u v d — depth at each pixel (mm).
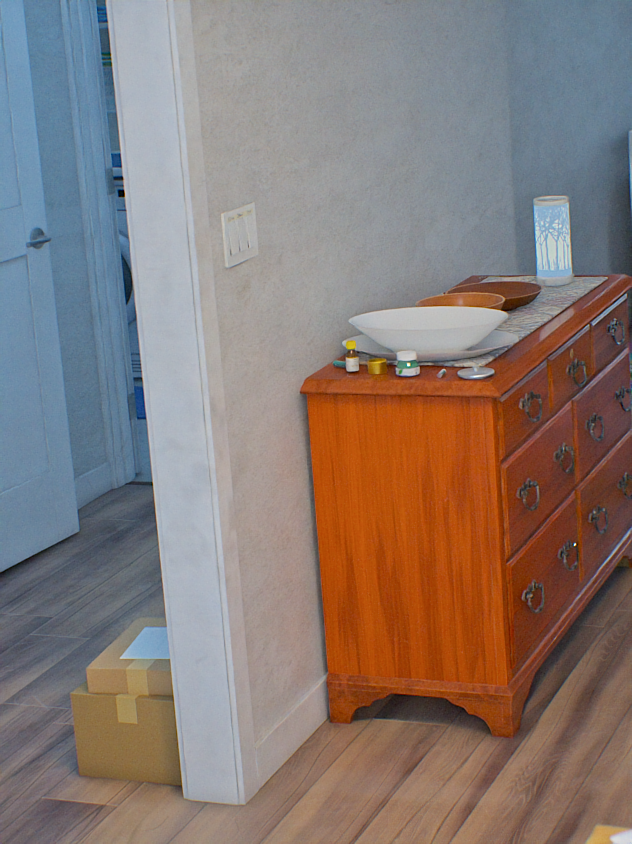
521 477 4609
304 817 4276
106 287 6794
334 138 4777
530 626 4706
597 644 5133
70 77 6575
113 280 6843
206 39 4118
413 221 5304
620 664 4988
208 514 4202
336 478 4608
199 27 4087
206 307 4116
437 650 4622
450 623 4592
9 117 5991
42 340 6181
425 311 4836
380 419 4529
